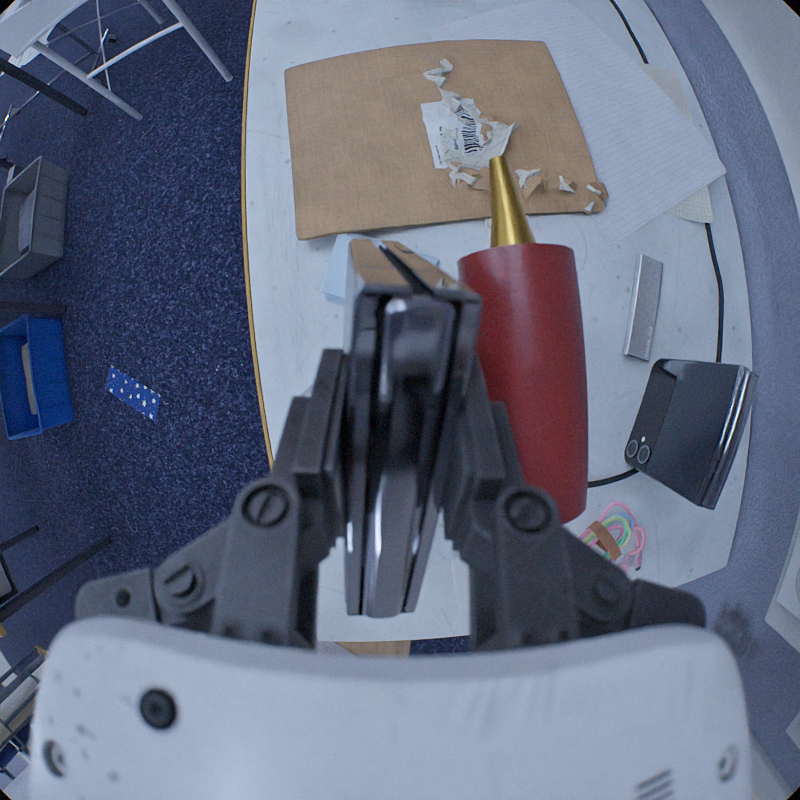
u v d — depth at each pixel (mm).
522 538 59
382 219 291
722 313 290
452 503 80
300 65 273
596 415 317
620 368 310
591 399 316
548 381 137
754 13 83
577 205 285
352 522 89
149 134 1075
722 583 348
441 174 288
